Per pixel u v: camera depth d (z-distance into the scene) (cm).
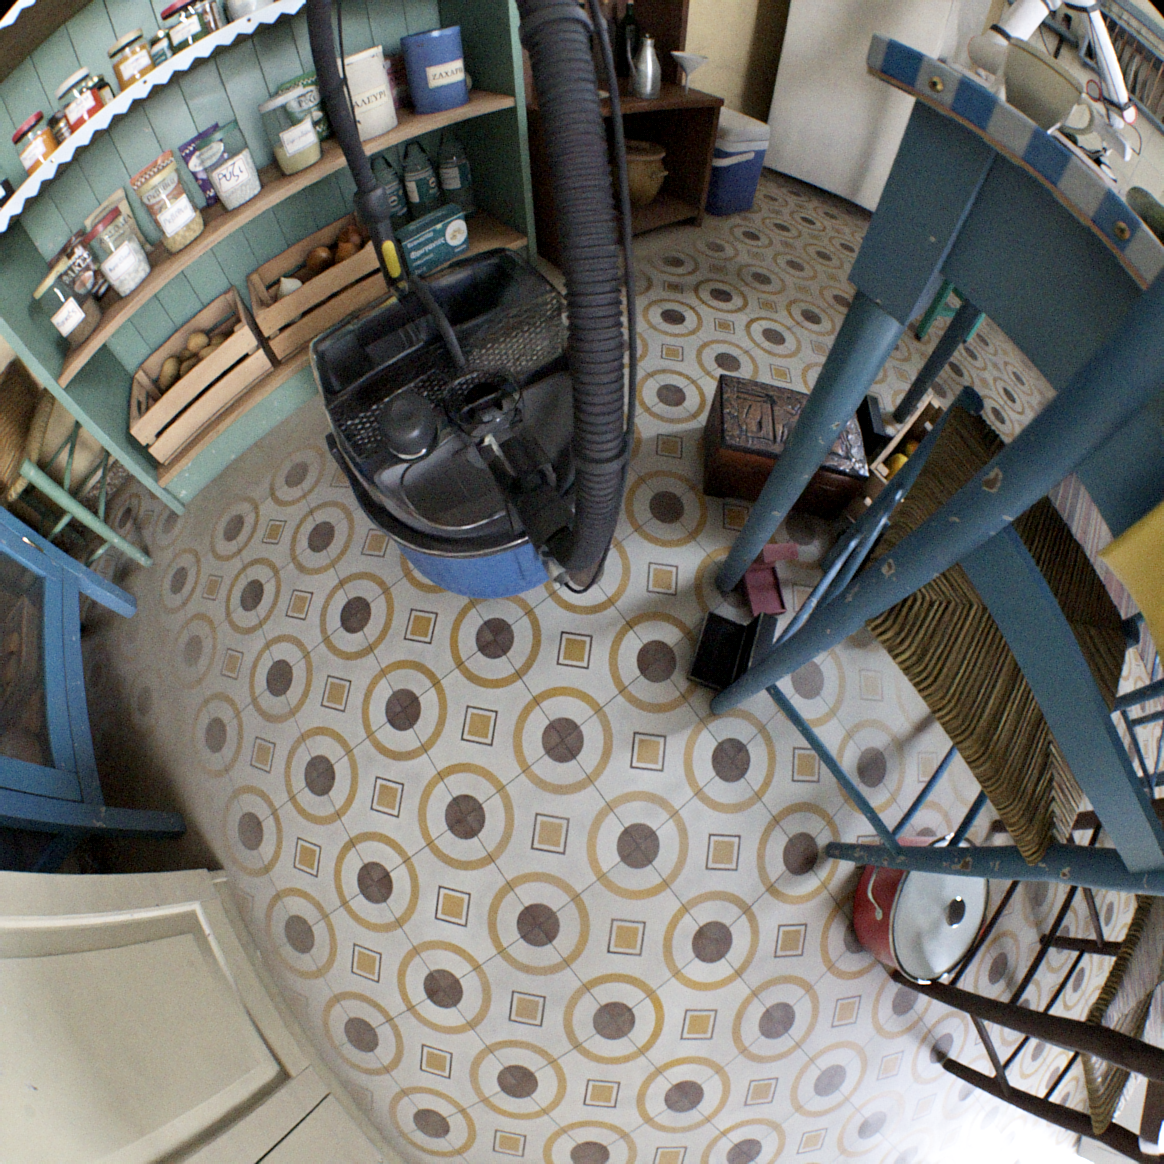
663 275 114.4
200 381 74.2
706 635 75.2
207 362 72.7
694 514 86.1
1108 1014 13.8
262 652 76.8
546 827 67.2
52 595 49.9
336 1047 51.4
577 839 66.5
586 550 36.6
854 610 32.9
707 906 62.3
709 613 76.5
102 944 26.1
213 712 72.3
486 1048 53.7
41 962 15.1
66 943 20.6
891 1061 47.9
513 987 57.9
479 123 83.0
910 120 15.2
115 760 66.9
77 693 49.5
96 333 46.6
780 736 71.5
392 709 73.5
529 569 63.7
